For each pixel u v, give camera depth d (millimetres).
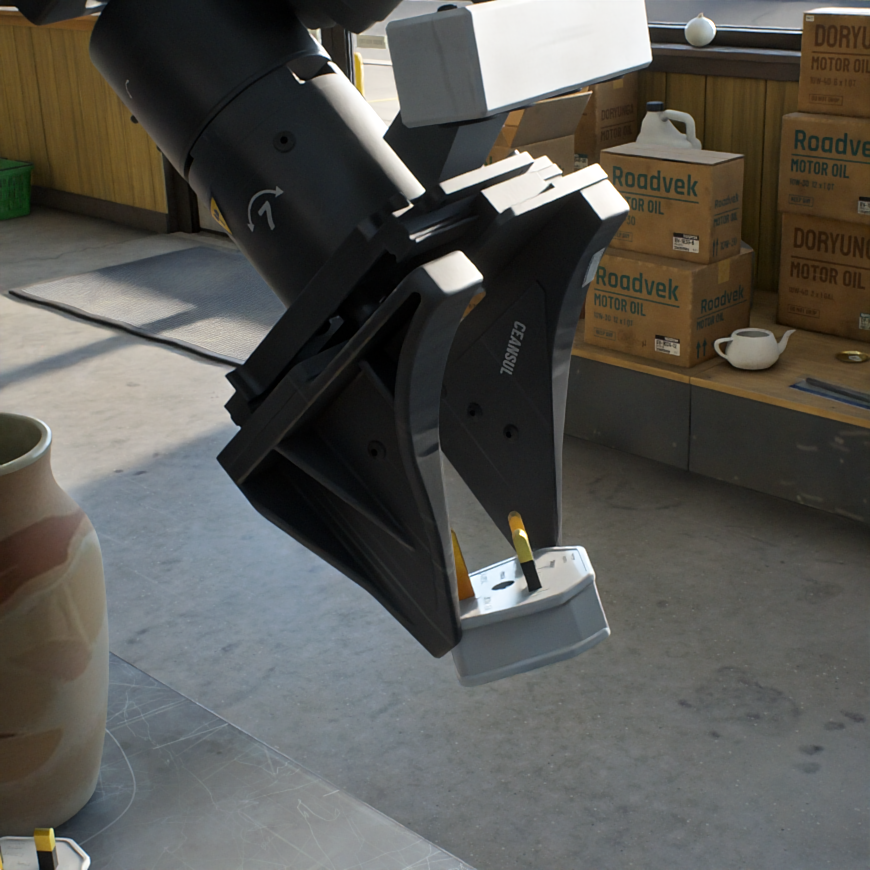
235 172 396
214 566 3088
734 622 2773
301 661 2692
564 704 2518
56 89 6497
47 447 561
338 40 5194
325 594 2946
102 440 3836
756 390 3285
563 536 3167
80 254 5877
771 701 2502
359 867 567
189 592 2977
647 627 2767
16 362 4519
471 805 2250
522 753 2380
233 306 5024
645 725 2446
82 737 587
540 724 2460
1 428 595
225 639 2783
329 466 395
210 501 3422
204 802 611
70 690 571
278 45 399
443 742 2419
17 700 554
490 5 326
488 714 2496
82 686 578
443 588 397
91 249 5955
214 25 396
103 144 6347
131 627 2843
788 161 3566
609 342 3611
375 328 353
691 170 3364
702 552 3066
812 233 3610
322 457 395
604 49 369
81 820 603
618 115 4077
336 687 2599
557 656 408
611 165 3529
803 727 2422
